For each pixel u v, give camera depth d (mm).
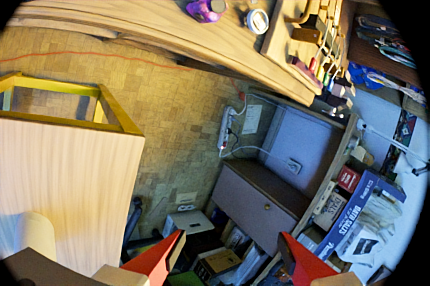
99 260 420
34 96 618
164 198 1254
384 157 824
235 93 1203
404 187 688
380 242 592
